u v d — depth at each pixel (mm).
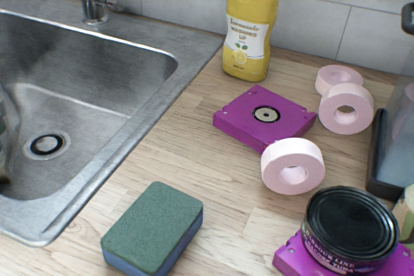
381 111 528
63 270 365
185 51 684
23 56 839
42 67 834
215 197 438
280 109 533
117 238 356
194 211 383
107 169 460
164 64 695
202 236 399
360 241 341
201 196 439
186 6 736
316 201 373
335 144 514
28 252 378
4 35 817
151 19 782
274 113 528
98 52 744
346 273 340
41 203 420
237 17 559
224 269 371
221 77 628
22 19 777
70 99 850
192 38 721
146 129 518
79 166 700
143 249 349
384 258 330
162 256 344
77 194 431
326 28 652
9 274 360
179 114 551
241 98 549
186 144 504
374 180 426
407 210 377
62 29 749
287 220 418
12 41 824
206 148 499
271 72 645
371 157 460
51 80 846
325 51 678
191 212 382
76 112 818
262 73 609
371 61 656
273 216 421
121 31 733
